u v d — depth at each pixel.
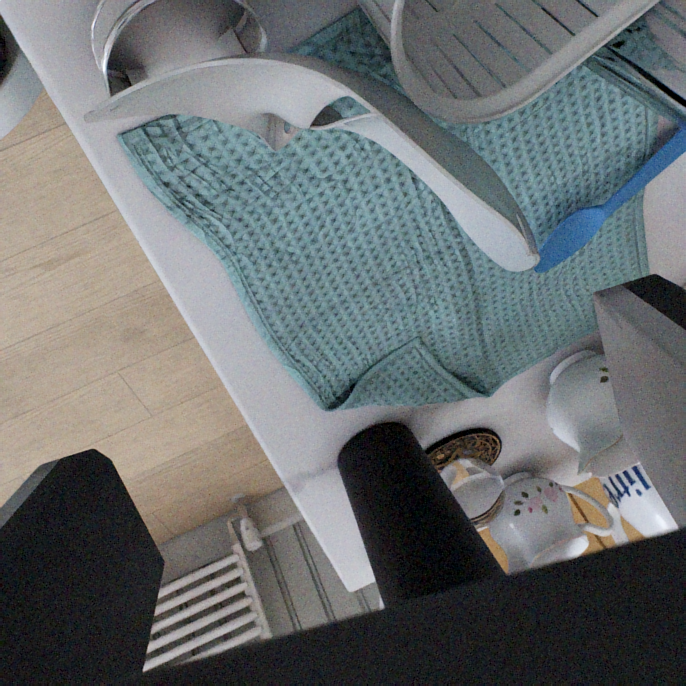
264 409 0.520
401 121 0.233
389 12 0.245
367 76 0.260
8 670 0.066
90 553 0.085
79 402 1.698
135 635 0.089
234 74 0.272
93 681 0.078
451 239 0.465
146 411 1.804
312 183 0.394
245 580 2.055
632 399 0.086
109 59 0.311
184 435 1.924
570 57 0.274
